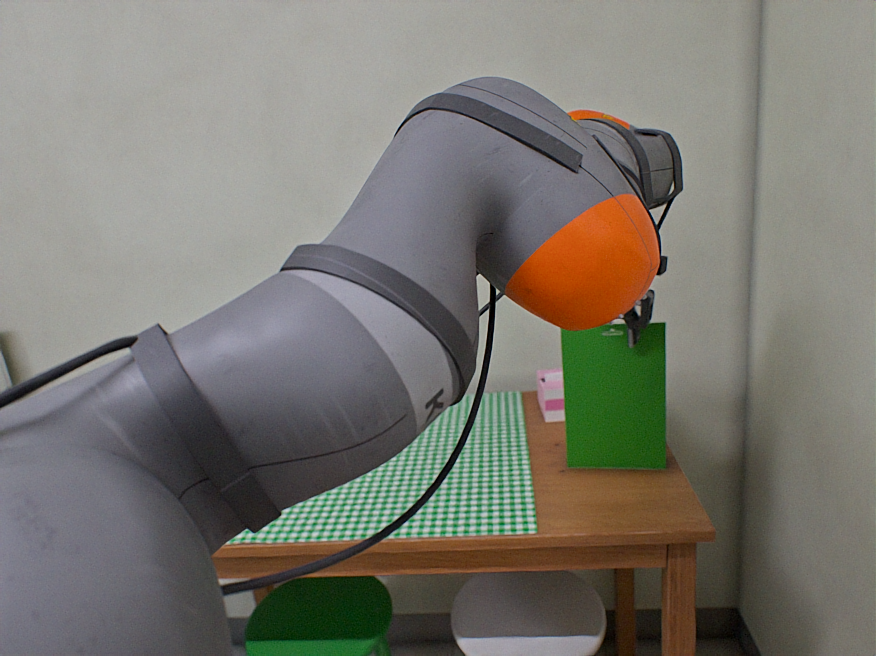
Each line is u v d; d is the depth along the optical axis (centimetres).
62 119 139.3
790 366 119.6
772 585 136.2
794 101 110.3
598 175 44.9
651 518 94.6
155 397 32.2
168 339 35.0
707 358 142.2
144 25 131.9
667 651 100.1
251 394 33.0
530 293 46.9
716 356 141.9
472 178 42.4
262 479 35.5
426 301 35.9
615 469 108.9
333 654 117.4
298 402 33.0
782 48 113.4
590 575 161.7
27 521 24.1
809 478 115.1
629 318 96.7
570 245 44.2
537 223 44.2
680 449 149.3
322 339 33.1
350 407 33.4
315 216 140.6
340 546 97.1
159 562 25.6
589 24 124.4
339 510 105.0
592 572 161.4
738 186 130.8
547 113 46.2
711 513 153.5
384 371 33.9
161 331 34.5
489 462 115.1
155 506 28.3
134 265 147.9
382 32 128.2
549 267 45.1
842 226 97.7
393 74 130.4
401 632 172.4
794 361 117.7
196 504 35.4
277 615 128.8
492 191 43.5
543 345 144.7
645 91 127.1
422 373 35.6
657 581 160.5
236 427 33.6
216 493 35.6
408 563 100.0
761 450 136.9
